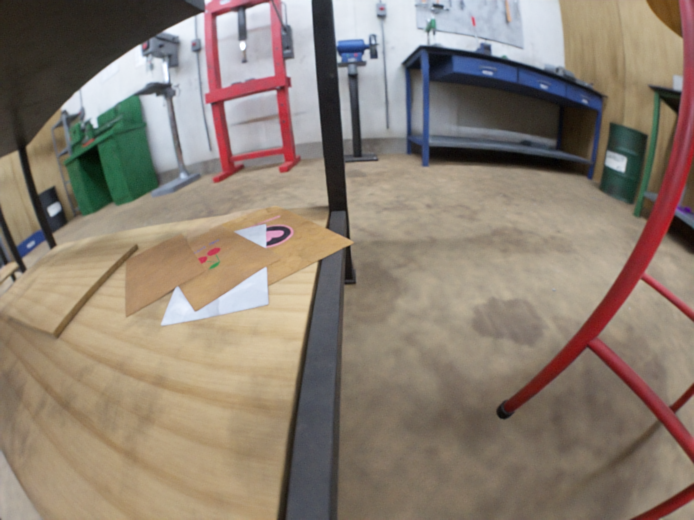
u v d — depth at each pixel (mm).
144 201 1746
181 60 1625
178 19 278
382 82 1907
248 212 547
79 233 1299
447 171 1575
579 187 1363
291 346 222
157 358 197
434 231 813
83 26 112
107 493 59
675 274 409
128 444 108
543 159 2207
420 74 1851
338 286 299
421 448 264
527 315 450
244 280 313
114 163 1618
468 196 1116
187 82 1770
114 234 550
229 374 192
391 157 2077
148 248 433
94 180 1843
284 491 113
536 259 625
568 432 217
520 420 265
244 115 2031
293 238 410
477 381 345
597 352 153
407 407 325
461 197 1105
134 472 89
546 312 446
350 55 1533
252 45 1658
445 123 2094
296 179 1570
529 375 329
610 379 257
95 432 103
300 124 2113
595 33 922
